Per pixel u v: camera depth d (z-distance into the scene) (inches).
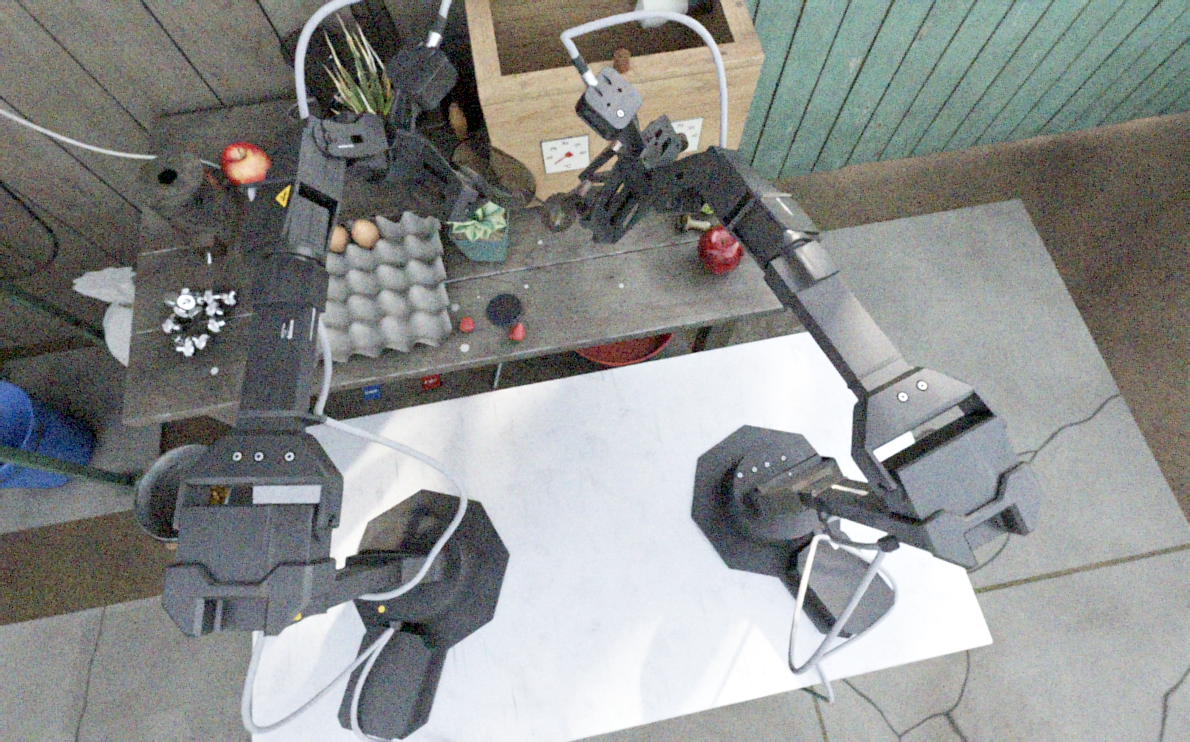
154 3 37.55
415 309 38.18
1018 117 74.89
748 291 39.15
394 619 28.39
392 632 28.29
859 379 17.80
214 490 62.97
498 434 34.87
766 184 20.84
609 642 30.98
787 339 36.94
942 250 74.56
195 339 37.16
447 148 43.27
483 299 38.98
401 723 27.85
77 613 60.08
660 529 32.97
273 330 17.53
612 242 23.85
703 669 30.53
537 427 35.01
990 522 17.18
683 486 33.79
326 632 31.18
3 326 65.50
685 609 31.53
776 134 69.22
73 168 47.90
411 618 28.42
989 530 17.16
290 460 16.34
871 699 57.24
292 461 16.34
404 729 27.92
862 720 56.62
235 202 40.08
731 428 34.96
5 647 59.00
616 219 23.86
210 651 58.84
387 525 29.93
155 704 57.23
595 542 32.73
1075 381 68.46
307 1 39.23
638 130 21.96
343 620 31.38
